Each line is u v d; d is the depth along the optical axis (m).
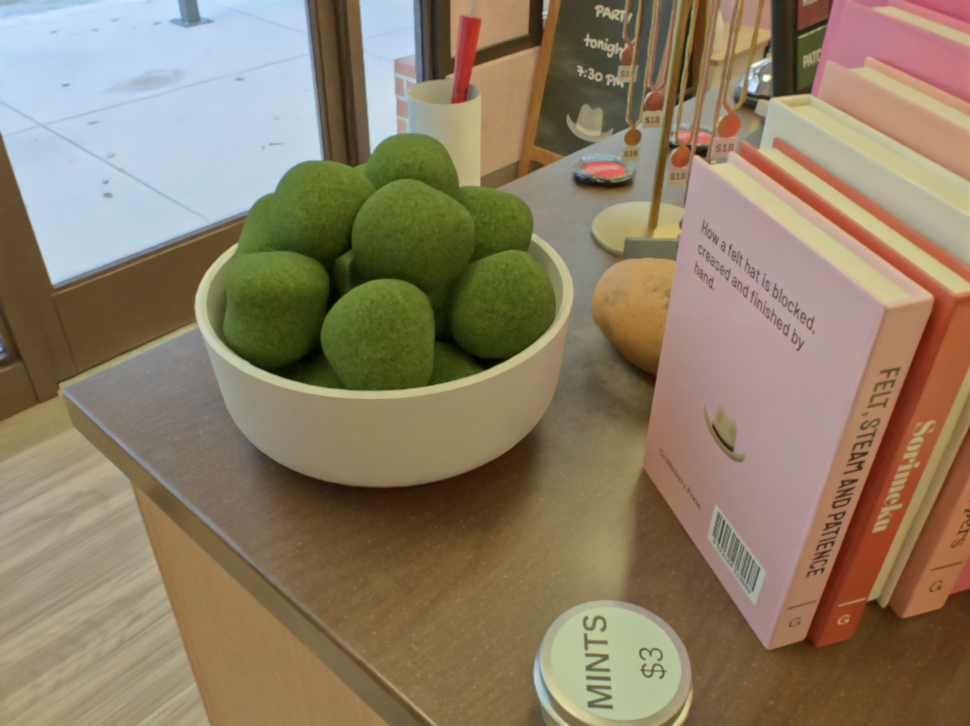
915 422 0.340
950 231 0.335
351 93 2.289
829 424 0.347
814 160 0.404
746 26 2.997
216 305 0.528
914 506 0.407
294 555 0.472
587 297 0.692
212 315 0.516
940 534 0.406
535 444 0.548
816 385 0.350
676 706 0.363
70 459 1.830
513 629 0.435
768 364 0.381
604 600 0.407
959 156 0.358
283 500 0.505
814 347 0.347
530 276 0.470
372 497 0.508
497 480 0.521
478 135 2.359
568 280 0.526
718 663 0.421
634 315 0.577
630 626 0.394
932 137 0.370
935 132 0.368
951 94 0.393
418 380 0.444
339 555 0.472
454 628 0.435
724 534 0.447
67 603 1.530
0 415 1.918
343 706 0.528
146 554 1.623
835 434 0.344
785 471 0.383
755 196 0.385
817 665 0.421
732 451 0.424
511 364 0.456
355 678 0.430
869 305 0.312
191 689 1.397
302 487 0.514
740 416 0.411
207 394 0.585
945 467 0.389
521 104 2.790
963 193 0.351
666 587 0.458
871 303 0.311
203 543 0.510
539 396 0.500
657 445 0.506
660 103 0.742
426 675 0.413
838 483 0.359
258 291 0.450
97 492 1.753
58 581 1.569
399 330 0.433
